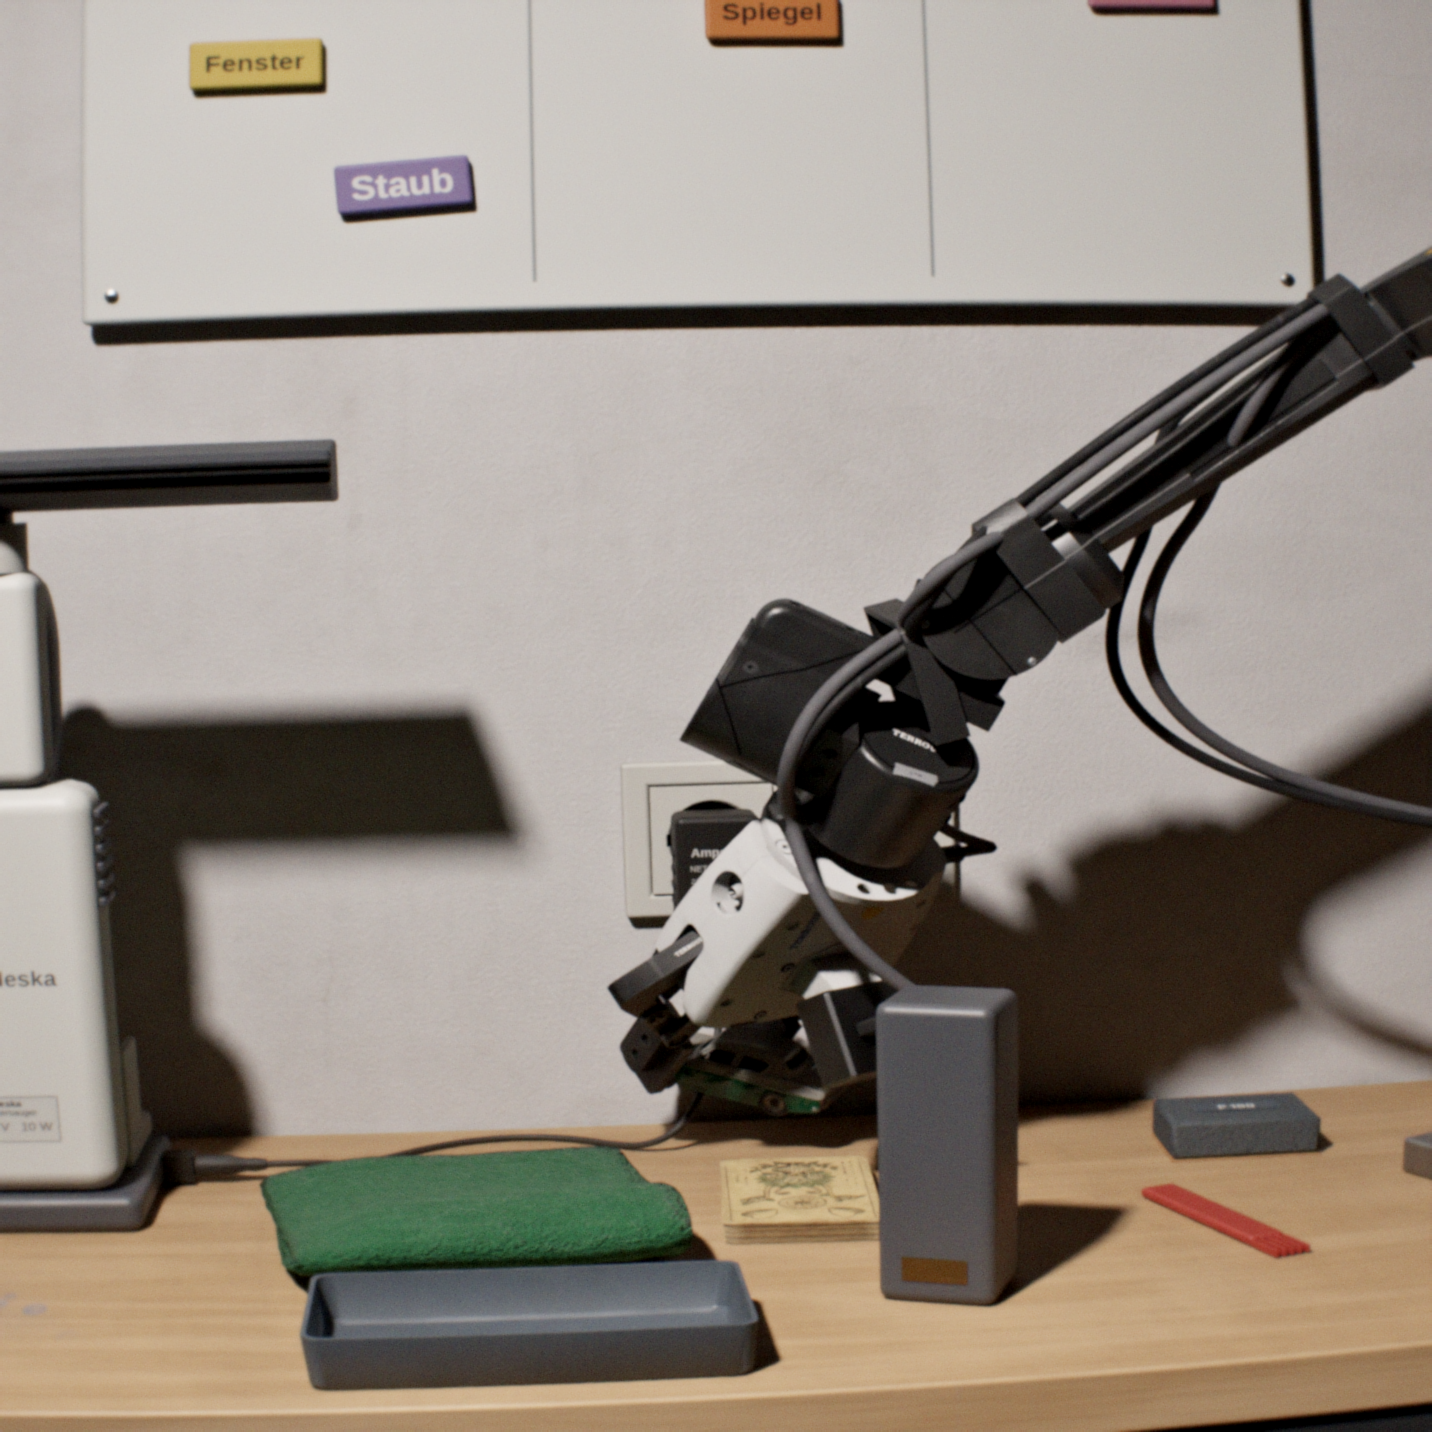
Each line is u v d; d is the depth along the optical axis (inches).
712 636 45.86
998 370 45.87
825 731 38.77
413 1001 46.01
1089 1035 47.33
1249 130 45.26
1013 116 44.82
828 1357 33.16
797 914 40.01
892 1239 35.37
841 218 44.72
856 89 44.50
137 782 45.12
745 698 38.57
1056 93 44.85
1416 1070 48.08
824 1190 40.30
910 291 44.97
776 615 38.82
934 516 46.03
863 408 45.71
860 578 46.02
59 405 44.28
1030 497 37.93
